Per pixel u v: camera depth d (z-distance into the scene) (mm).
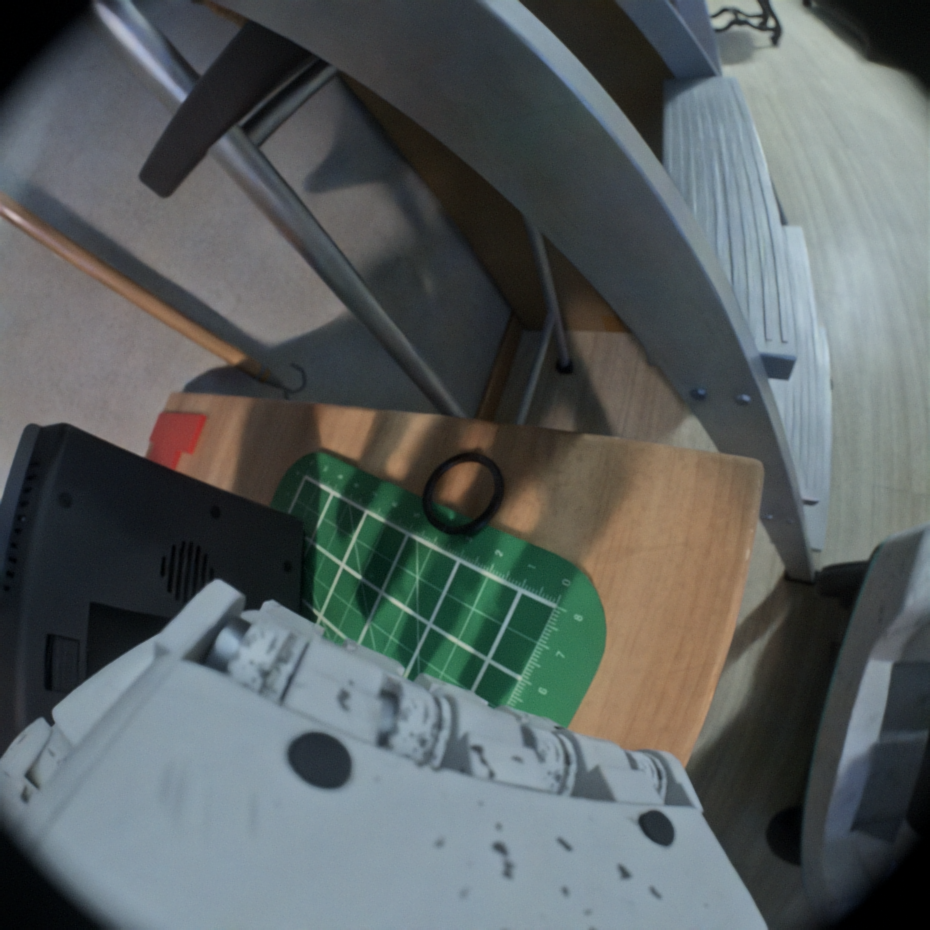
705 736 564
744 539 100
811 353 332
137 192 313
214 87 101
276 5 56
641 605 108
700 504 110
